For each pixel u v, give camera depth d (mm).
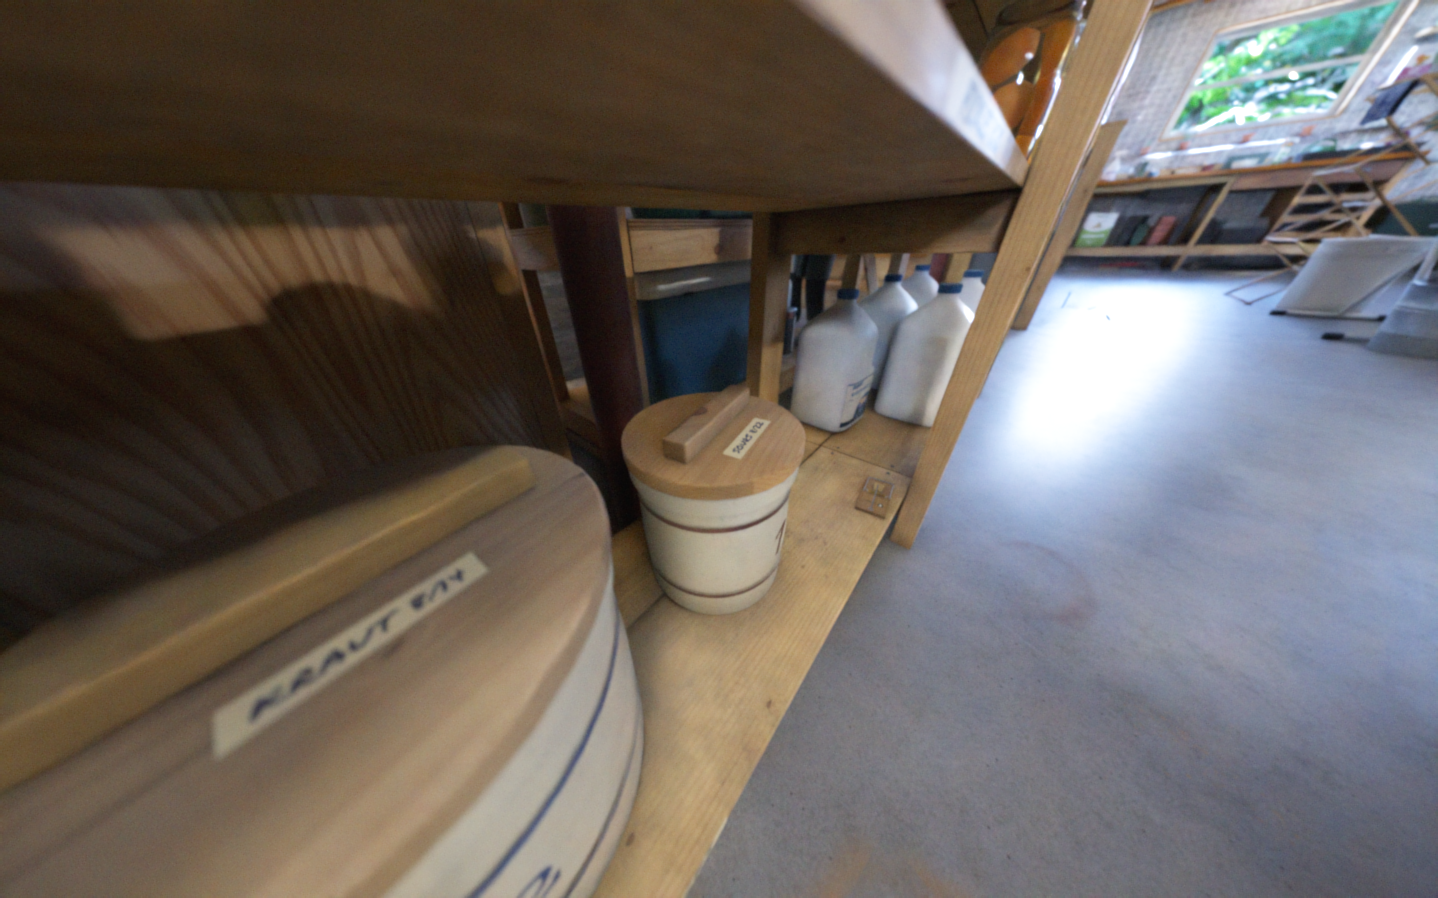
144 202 258
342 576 151
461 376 446
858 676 462
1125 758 384
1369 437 896
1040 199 364
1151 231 3652
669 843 258
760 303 641
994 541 651
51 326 248
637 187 237
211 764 106
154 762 107
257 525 199
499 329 461
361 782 101
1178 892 308
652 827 265
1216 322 1879
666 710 330
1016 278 399
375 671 127
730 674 355
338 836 92
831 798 365
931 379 726
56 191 235
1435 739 389
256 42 60
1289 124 3320
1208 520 676
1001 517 703
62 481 269
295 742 110
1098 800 357
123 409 278
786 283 667
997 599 550
